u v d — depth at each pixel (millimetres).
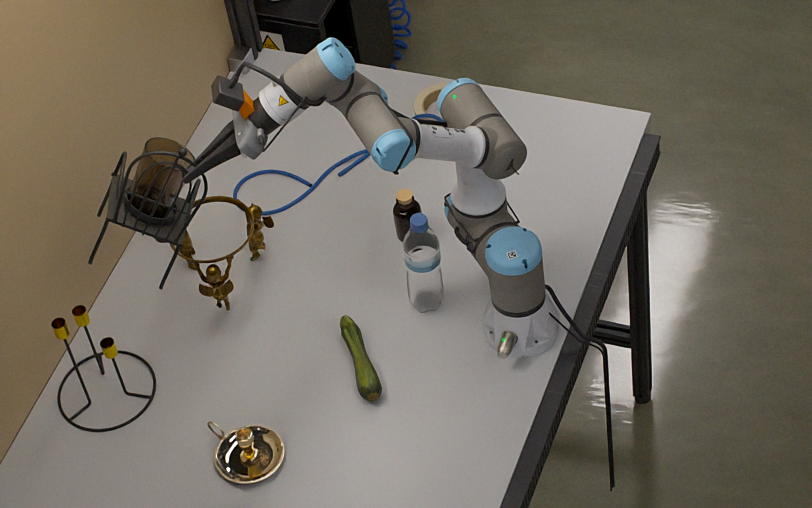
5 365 3024
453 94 2897
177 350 3184
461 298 3191
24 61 2901
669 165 4491
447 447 2992
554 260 3224
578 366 3111
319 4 4000
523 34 4849
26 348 3079
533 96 3493
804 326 4130
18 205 2968
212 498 2976
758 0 4839
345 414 3057
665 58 4734
